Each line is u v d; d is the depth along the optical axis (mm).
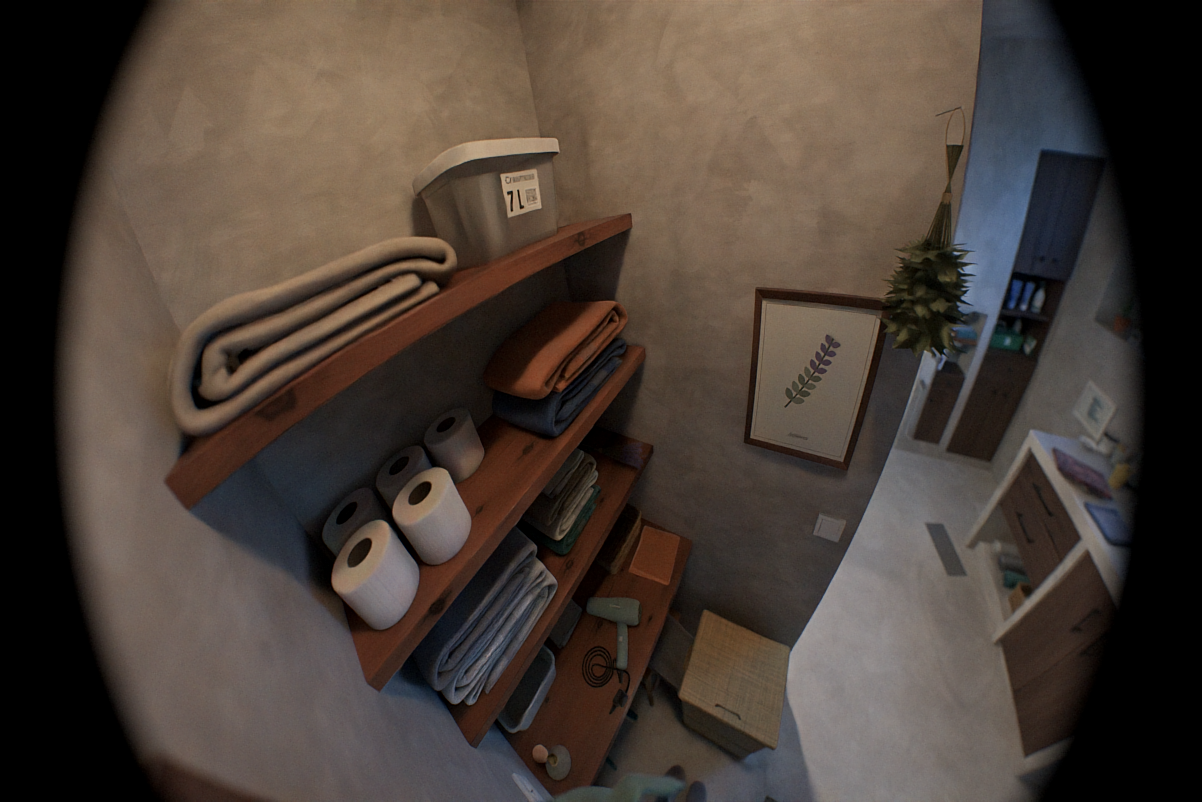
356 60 373
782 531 855
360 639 347
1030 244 977
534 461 598
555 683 855
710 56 463
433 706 459
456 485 585
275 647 179
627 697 779
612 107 622
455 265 395
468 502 541
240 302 190
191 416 162
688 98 524
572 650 931
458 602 518
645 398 979
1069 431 861
